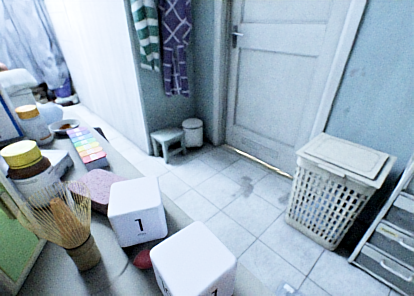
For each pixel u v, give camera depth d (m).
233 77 1.779
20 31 2.633
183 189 1.643
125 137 2.364
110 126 2.609
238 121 1.950
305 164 1.066
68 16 2.279
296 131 1.560
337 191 1.076
